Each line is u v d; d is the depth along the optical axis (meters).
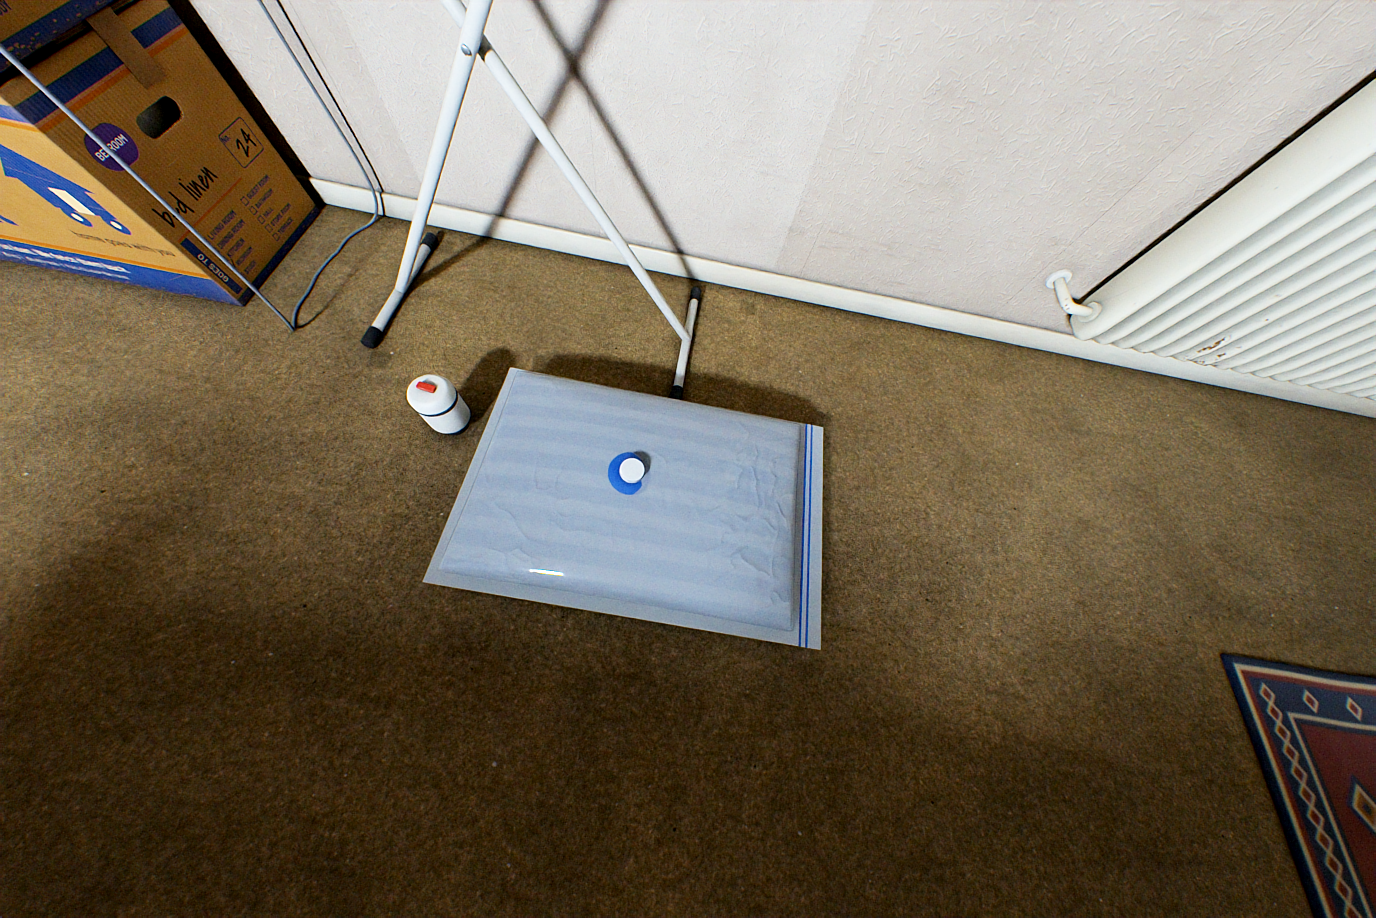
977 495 0.889
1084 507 0.907
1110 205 0.771
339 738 0.602
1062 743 0.708
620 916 0.559
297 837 0.555
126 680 0.602
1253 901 0.646
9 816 0.533
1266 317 0.783
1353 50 0.559
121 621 0.630
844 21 0.607
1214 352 0.886
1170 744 0.727
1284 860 0.674
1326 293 0.721
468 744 0.616
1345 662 0.827
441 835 0.572
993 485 0.904
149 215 0.701
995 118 0.682
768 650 0.716
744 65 0.669
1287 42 0.561
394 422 0.809
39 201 0.693
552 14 0.649
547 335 0.934
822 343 1.016
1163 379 1.099
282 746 0.592
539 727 0.635
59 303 0.832
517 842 0.578
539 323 0.945
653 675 0.681
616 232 0.730
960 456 0.926
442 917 0.540
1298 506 0.975
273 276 0.916
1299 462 1.032
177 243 0.745
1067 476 0.936
